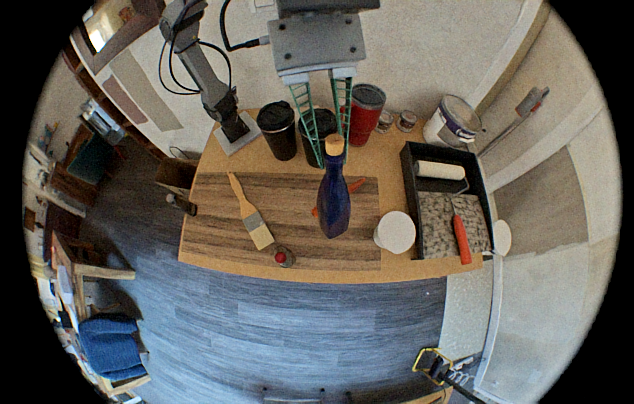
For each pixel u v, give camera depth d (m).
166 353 0.773
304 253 0.432
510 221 0.981
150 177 1.335
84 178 0.878
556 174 0.505
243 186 0.489
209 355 0.845
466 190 0.496
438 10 0.219
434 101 0.525
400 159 0.527
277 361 0.881
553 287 0.387
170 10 0.112
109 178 1.337
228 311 0.995
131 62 0.272
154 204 1.241
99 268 0.593
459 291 1.038
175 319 0.920
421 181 0.502
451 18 0.226
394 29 0.312
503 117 0.953
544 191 0.630
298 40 0.122
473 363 0.760
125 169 1.376
